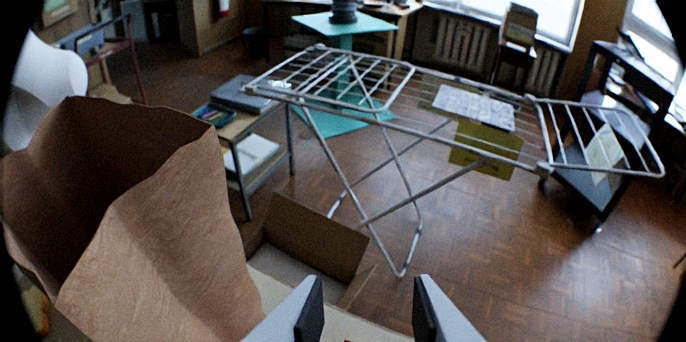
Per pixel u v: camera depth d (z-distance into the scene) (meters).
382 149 2.052
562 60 2.541
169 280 0.201
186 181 0.185
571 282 1.292
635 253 1.395
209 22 3.202
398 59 2.870
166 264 0.195
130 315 0.141
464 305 1.240
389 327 1.166
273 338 0.058
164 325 0.182
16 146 0.266
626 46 1.879
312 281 0.094
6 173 0.167
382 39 2.415
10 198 0.176
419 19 3.044
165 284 0.198
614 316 1.090
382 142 2.111
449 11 2.667
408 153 2.036
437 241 1.510
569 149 1.896
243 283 0.302
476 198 1.752
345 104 0.873
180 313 0.214
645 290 1.168
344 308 0.832
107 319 0.119
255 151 1.629
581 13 2.035
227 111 1.310
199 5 2.938
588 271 1.334
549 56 2.485
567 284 1.286
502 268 1.385
